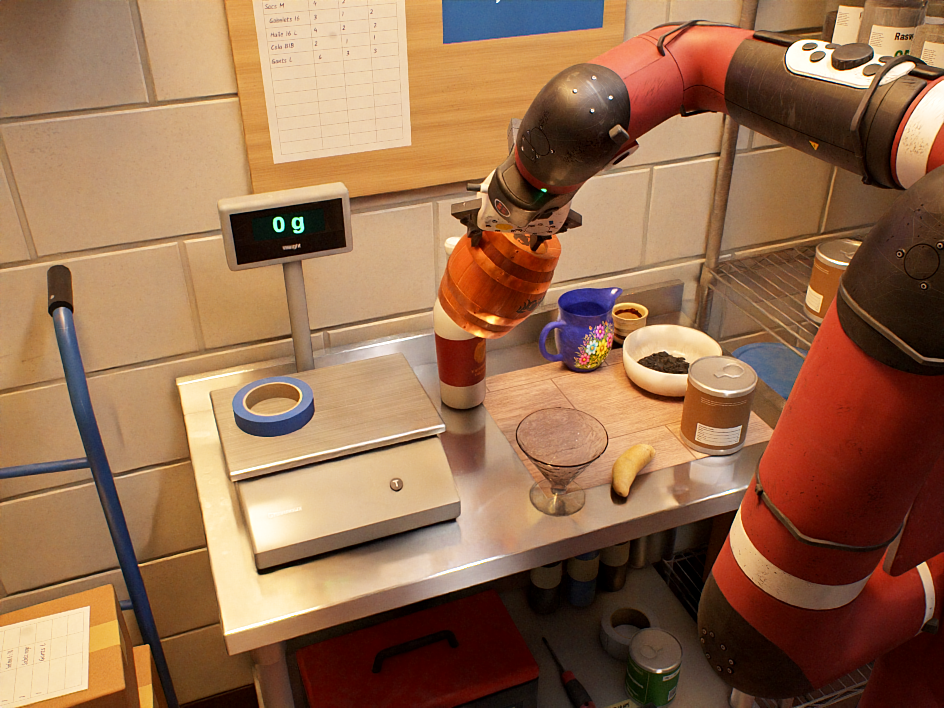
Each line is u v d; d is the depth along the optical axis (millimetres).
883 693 875
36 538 1500
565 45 1374
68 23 1137
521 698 1618
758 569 679
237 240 1233
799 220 1743
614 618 1835
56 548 1524
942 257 502
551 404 1459
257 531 1142
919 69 676
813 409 596
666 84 833
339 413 1269
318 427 1242
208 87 1235
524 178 911
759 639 714
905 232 520
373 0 1240
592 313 1561
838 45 734
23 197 1224
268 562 1143
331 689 1560
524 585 2003
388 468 1212
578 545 1216
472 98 1364
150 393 1441
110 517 1299
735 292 1779
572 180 863
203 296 1388
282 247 1261
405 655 1619
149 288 1351
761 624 703
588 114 796
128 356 1395
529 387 1502
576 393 1485
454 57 1322
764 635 708
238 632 1077
